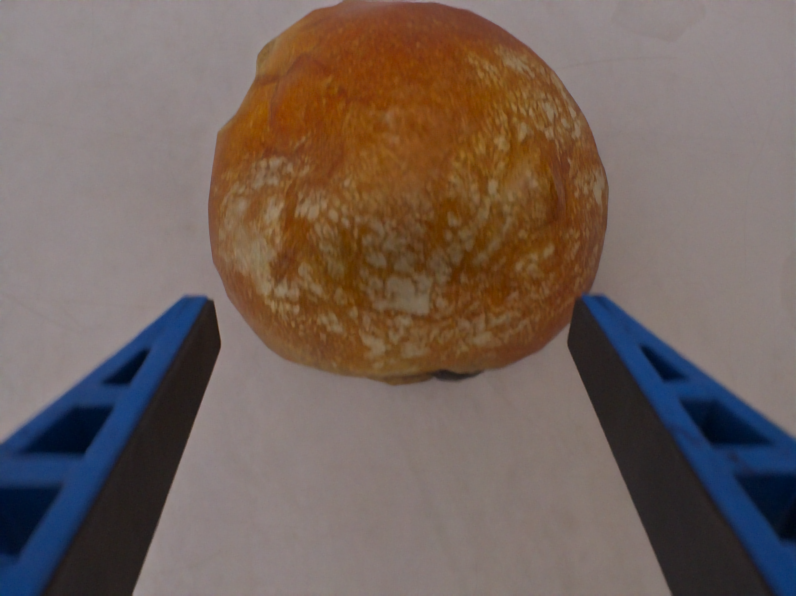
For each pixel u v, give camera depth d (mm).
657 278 174
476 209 113
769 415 171
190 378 83
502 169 115
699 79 180
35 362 167
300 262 116
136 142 174
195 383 85
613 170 177
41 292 169
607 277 173
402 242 112
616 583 165
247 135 131
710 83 180
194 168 174
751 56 181
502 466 168
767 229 176
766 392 171
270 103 130
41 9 177
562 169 124
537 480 167
